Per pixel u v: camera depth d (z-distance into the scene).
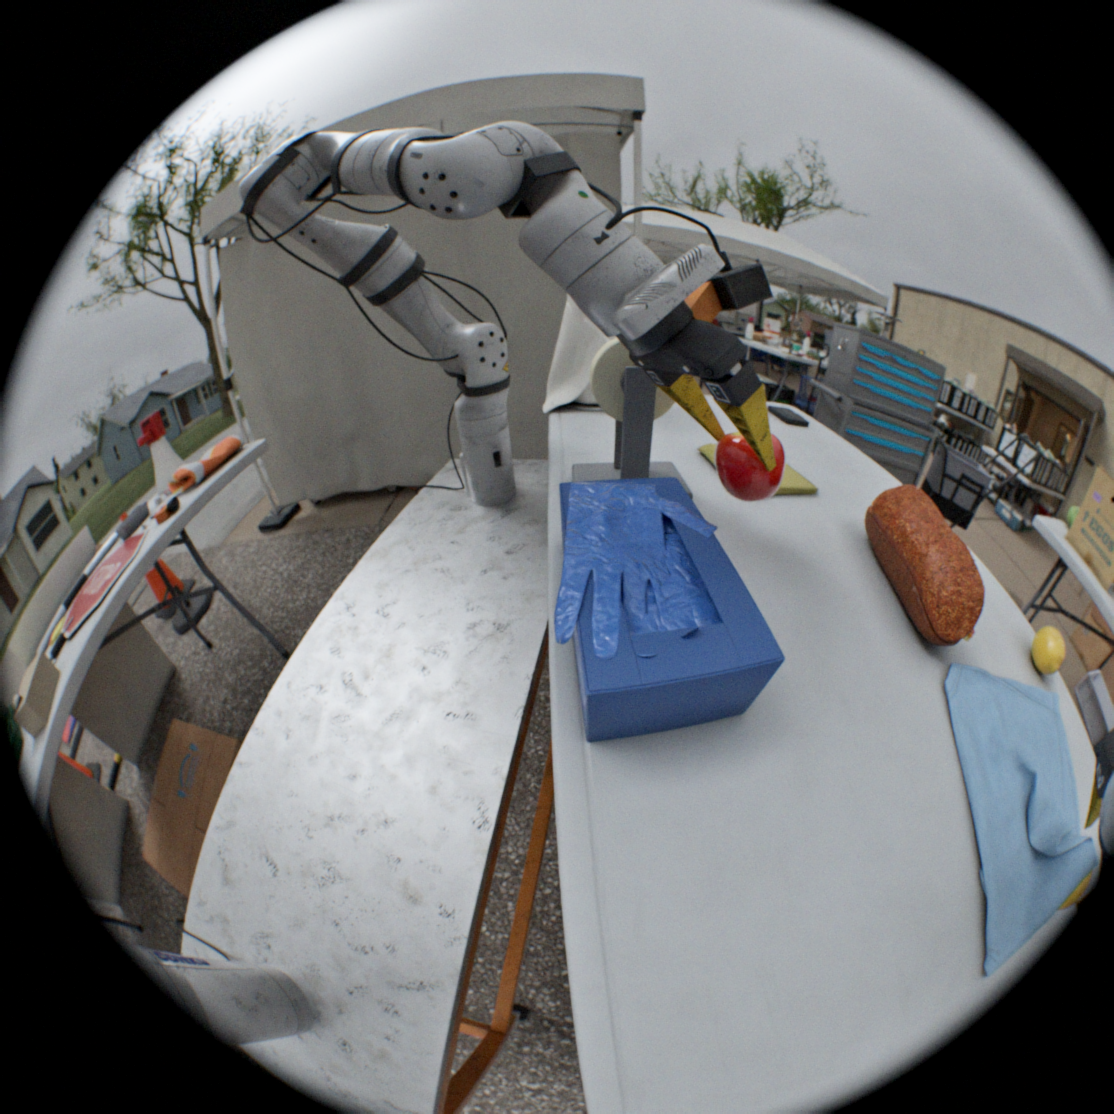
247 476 2.556
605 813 0.181
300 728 0.296
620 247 0.172
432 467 1.756
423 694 0.354
